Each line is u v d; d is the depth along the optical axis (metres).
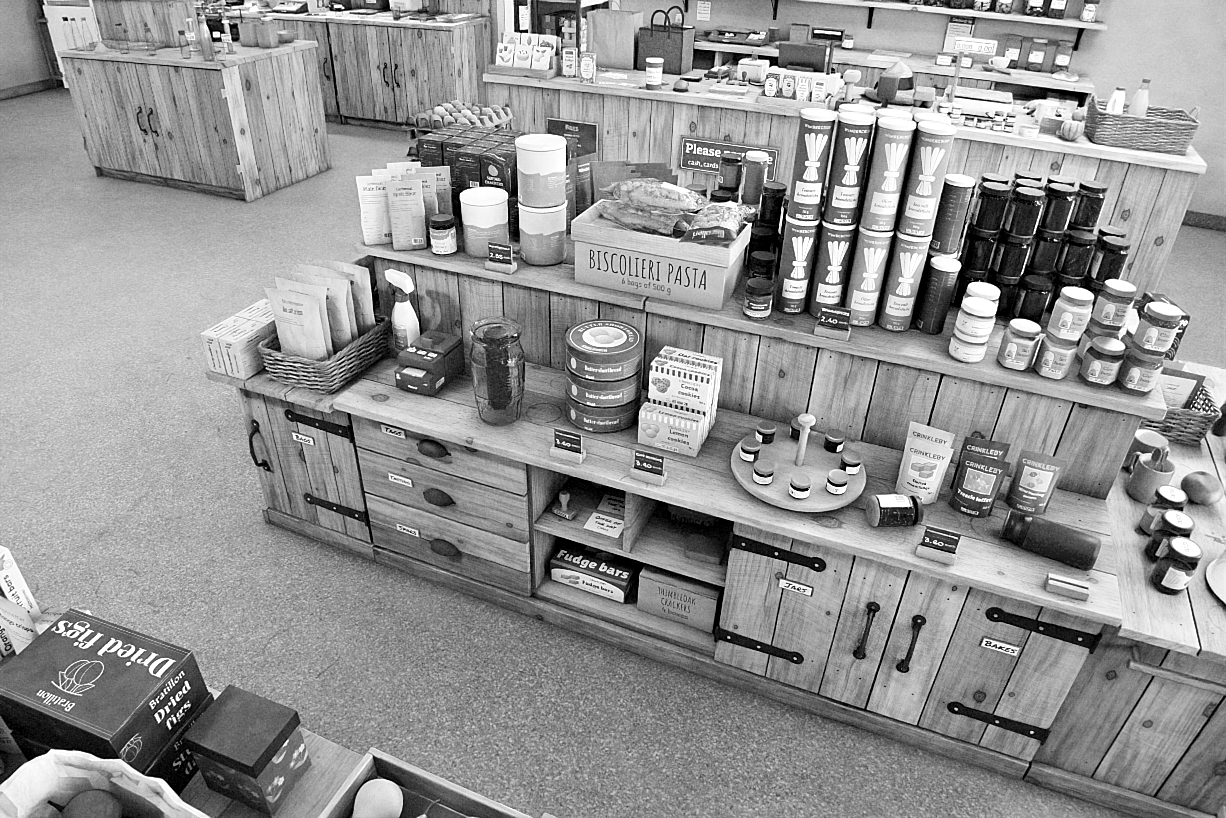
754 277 2.113
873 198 1.802
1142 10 4.991
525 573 2.290
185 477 2.891
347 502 2.457
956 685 1.877
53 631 1.222
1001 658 1.787
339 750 1.298
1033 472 1.765
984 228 1.931
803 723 2.086
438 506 2.294
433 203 2.311
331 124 7.185
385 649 2.263
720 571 2.065
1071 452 1.837
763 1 5.885
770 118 4.047
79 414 3.216
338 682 2.163
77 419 3.186
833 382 1.993
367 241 2.333
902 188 1.868
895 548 1.706
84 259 4.556
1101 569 1.658
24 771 0.985
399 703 2.113
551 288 2.143
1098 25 4.904
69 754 1.038
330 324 2.235
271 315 2.335
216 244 4.760
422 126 2.829
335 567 2.530
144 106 5.303
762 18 5.947
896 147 1.726
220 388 3.404
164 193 5.548
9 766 1.243
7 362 3.557
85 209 5.270
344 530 2.537
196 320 3.928
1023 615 1.709
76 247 4.708
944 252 1.904
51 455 2.980
